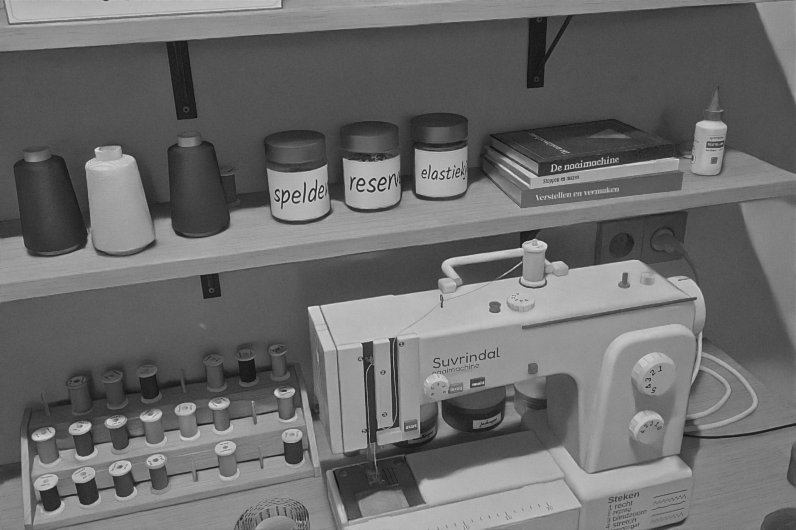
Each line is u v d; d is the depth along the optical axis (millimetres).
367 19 785
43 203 821
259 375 1094
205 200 866
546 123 1100
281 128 1000
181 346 1084
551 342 825
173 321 1066
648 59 1104
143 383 1029
